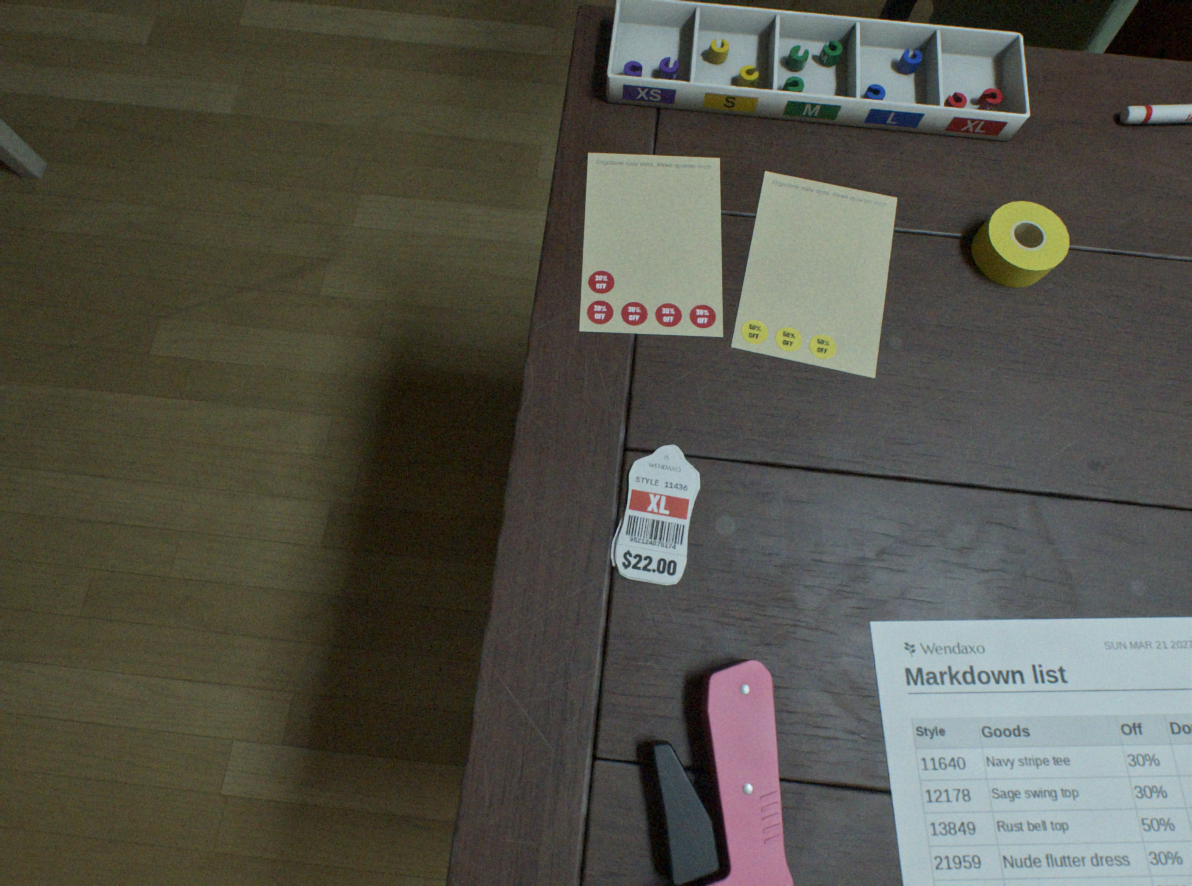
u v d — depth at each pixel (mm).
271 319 1359
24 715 1142
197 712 1147
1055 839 388
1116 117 536
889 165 521
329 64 1545
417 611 1199
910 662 415
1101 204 513
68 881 1073
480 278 1392
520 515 439
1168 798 395
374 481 1266
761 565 431
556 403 461
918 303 487
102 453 1275
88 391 1310
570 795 392
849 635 420
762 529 438
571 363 470
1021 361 475
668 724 404
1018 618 424
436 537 1238
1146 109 524
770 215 506
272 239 1412
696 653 415
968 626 422
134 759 1125
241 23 1575
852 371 470
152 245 1404
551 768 396
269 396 1312
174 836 1093
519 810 389
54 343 1338
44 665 1165
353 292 1379
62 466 1267
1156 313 487
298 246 1408
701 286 488
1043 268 470
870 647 418
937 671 414
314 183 1452
